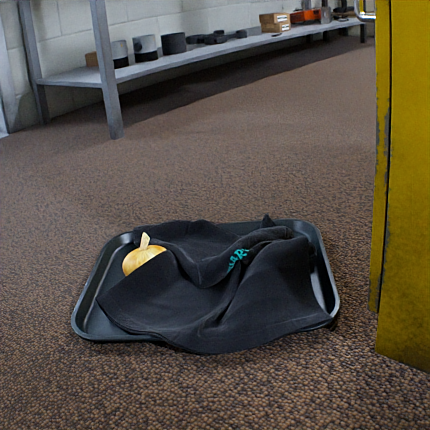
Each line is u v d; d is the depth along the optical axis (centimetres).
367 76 224.9
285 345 66.0
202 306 75.2
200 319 68.1
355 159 126.5
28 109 203.7
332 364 61.5
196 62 276.7
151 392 60.3
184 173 129.5
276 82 226.5
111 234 101.9
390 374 58.2
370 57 276.8
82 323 73.9
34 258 95.6
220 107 191.5
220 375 62.1
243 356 65.0
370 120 157.7
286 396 57.5
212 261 77.3
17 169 150.8
